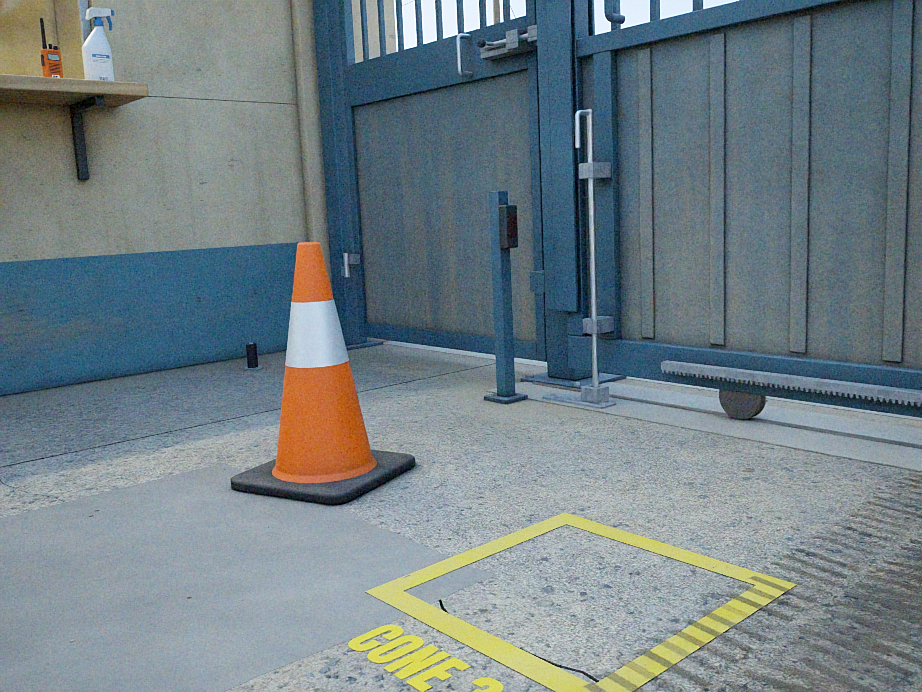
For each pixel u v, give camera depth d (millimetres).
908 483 1612
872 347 1865
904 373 1796
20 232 2893
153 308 3217
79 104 2885
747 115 2011
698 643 1063
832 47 1842
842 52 1828
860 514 1468
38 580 1351
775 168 1976
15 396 2872
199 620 1189
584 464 1824
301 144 3569
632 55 2228
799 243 1949
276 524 1550
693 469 1756
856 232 1857
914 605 1137
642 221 2266
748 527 1433
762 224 2019
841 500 1539
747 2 1948
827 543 1352
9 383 2908
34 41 5538
